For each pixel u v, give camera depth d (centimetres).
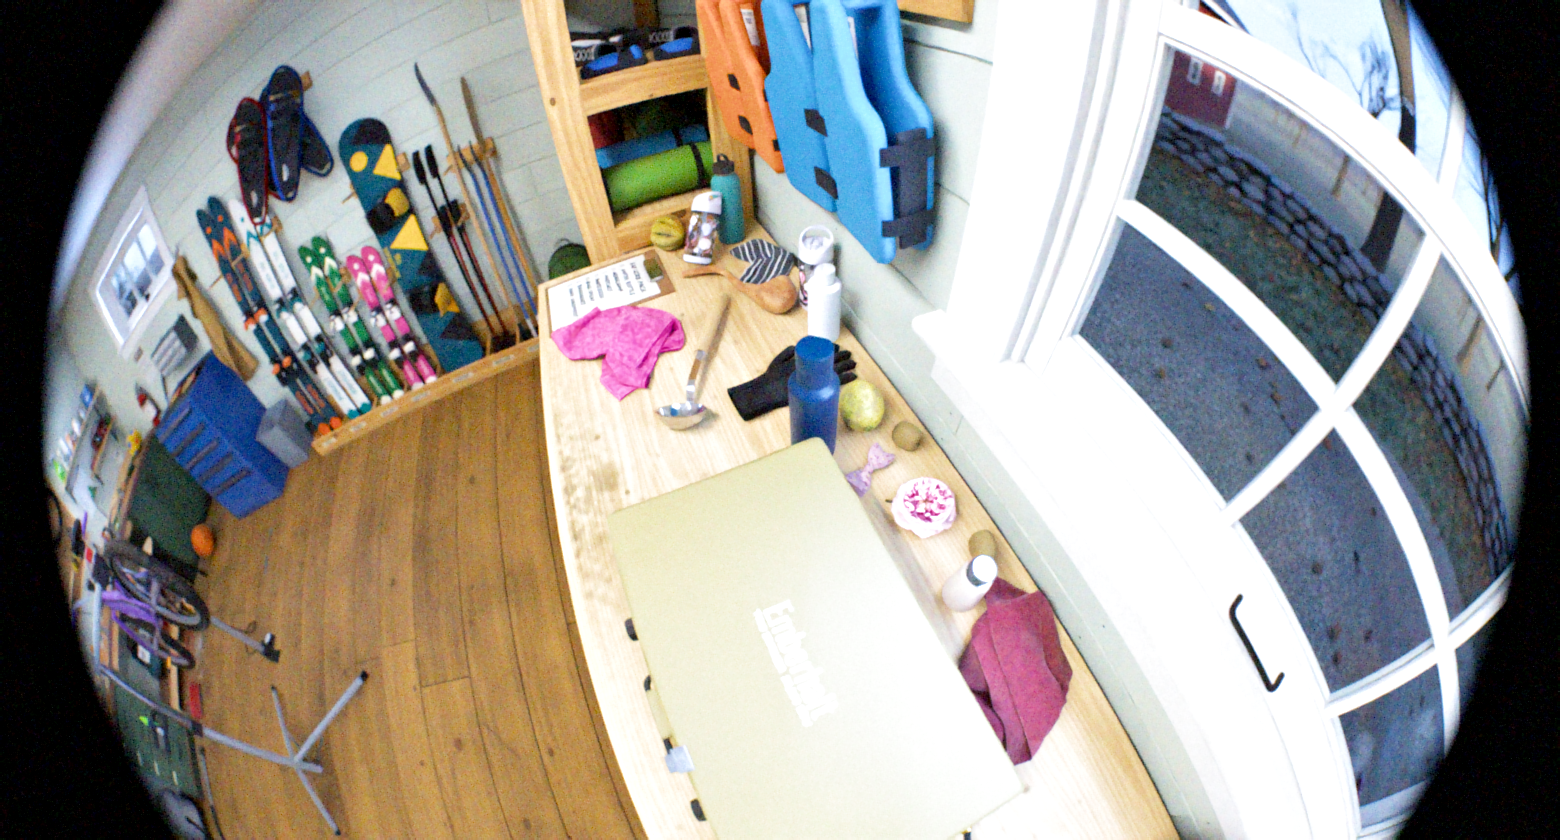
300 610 129.0
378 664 122.2
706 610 51.1
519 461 186.2
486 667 129.1
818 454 64.3
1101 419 48.6
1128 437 45.1
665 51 90.6
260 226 110.2
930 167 50.7
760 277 107.8
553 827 95.2
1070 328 49.7
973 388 57.6
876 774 38.4
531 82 153.0
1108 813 36.2
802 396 63.2
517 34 133.2
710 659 47.3
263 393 163.7
